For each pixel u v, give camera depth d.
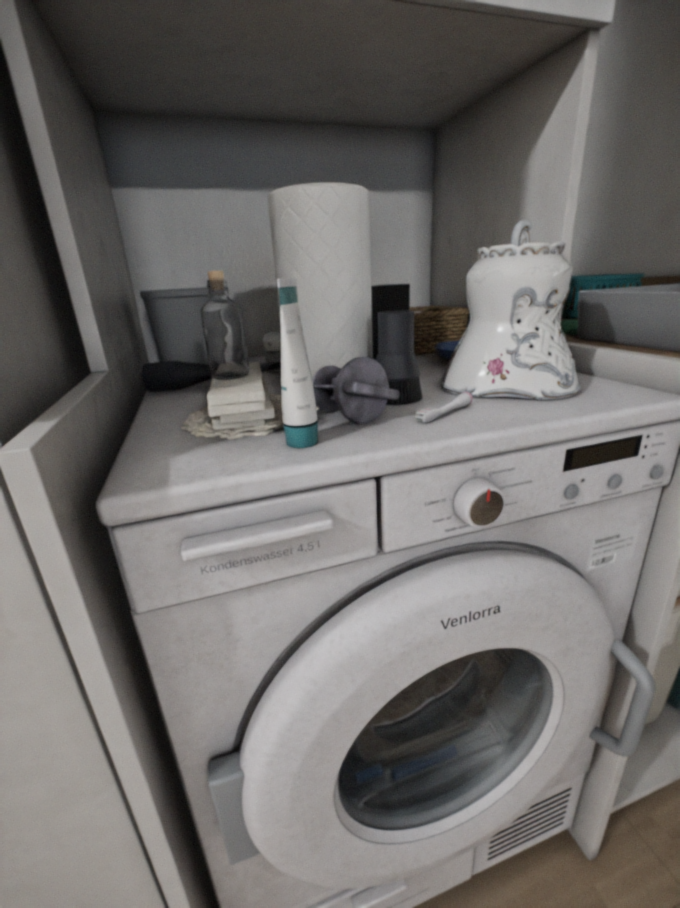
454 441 0.384
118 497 0.309
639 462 0.476
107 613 0.341
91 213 0.532
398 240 0.908
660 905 0.704
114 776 0.414
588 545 0.511
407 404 0.493
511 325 0.489
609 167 1.003
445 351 0.678
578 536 0.499
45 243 0.467
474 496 0.389
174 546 0.335
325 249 0.457
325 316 0.482
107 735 0.339
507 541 0.466
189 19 0.461
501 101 0.672
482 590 0.414
